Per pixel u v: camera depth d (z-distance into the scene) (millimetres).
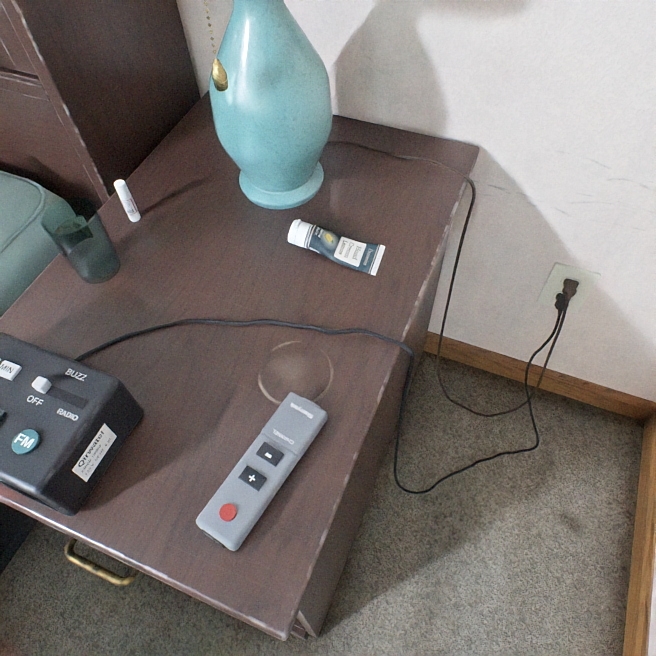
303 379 626
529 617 1038
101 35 739
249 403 610
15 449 490
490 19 712
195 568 513
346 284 704
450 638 1023
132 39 795
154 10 819
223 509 520
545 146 824
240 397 615
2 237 768
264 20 595
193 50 941
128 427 577
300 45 628
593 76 718
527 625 1030
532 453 1222
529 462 1211
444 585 1075
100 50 746
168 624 1052
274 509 542
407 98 852
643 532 1076
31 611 1073
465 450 1232
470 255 1069
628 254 920
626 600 1049
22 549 1141
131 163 876
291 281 710
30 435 498
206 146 876
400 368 927
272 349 650
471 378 1336
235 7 598
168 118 930
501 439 1244
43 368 543
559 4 668
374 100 878
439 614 1046
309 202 794
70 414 513
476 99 808
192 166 849
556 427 1256
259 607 493
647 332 1045
